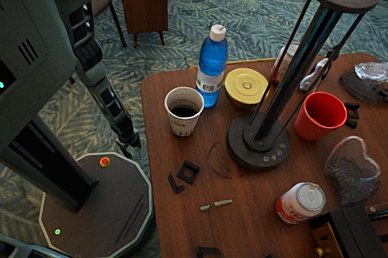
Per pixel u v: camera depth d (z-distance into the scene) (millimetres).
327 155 680
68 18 537
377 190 640
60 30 419
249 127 655
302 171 654
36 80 412
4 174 1513
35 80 411
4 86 361
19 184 1490
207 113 723
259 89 684
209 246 556
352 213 515
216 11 2351
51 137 821
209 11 2345
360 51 2206
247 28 2262
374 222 556
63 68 458
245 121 676
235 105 692
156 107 723
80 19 582
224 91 701
